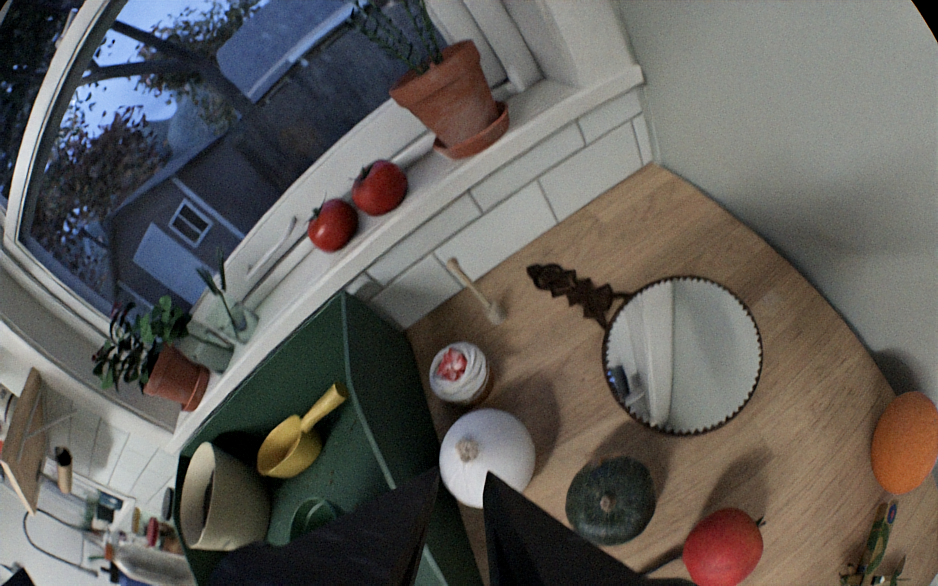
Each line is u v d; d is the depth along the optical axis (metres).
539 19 0.254
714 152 0.280
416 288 0.439
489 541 0.080
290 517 0.414
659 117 0.335
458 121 0.301
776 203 0.226
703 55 0.193
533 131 0.320
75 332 0.349
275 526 0.421
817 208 0.170
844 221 0.141
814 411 0.164
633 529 0.186
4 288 0.183
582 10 0.230
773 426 0.185
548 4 0.227
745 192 0.267
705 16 0.152
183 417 0.493
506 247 0.433
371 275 0.405
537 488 0.279
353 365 0.303
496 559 0.071
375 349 0.360
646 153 0.379
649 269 0.324
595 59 0.272
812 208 0.176
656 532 0.204
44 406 0.314
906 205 0.063
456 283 0.452
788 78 0.121
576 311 0.351
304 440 0.419
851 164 0.106
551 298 0.377
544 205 0.403
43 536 0.529
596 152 0.365
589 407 0.292
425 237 0.390
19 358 0.222
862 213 0.116
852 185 0.115
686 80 0.242
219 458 0.410
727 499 0.184
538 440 0.303
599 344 0.318
